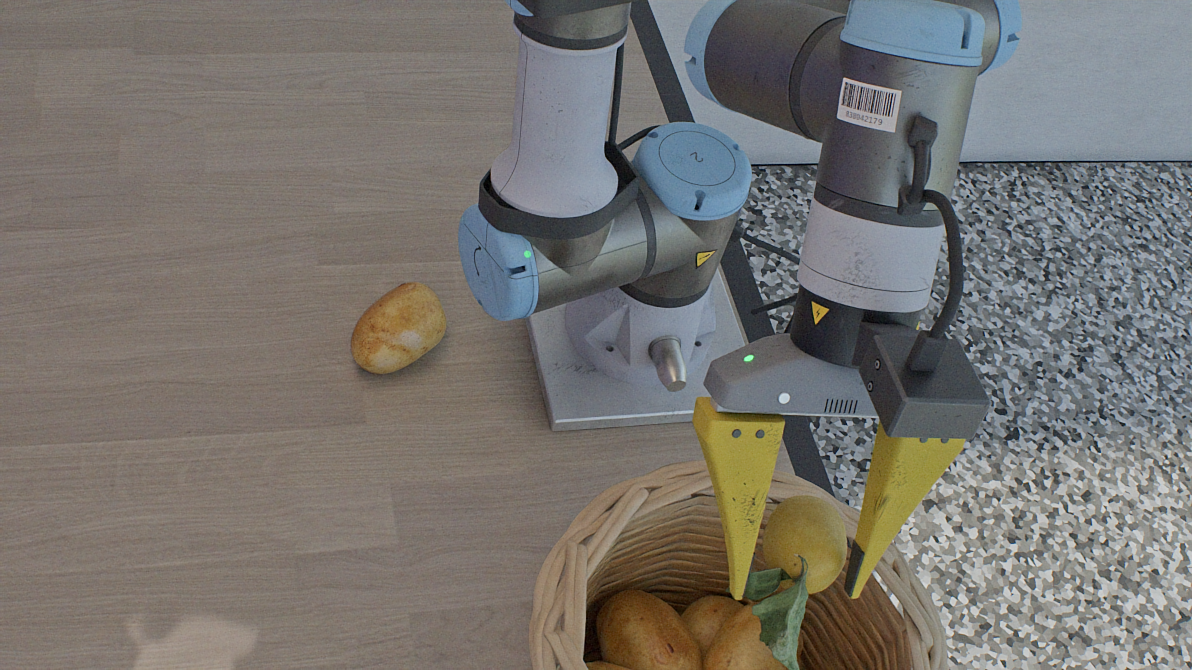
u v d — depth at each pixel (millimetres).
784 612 643
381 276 1137
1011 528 2122
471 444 1043
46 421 979
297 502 979
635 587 896
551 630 729
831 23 598
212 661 884
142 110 1212
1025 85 2564
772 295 2360
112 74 1236
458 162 1245
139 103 1218
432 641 927
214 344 1057
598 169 900
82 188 1136
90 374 1014
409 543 975
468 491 1014
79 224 1110
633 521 807
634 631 831
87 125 1187
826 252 587
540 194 889
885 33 549
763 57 615
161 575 918
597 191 901
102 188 1141
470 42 1364
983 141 2676
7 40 1241
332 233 1158
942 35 543
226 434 1005
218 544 943
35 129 1171
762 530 849
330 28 1338
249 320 1079
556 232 900
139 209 1133
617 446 1068
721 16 647
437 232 1182
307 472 997
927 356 531
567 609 736
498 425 1060
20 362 1008
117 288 1074
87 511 938
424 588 953
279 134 1225
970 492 2155
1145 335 2486
